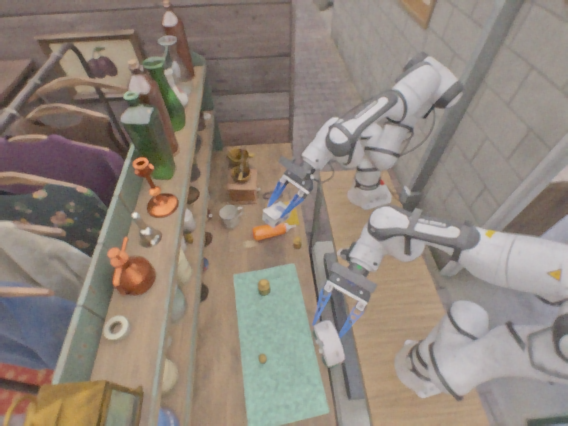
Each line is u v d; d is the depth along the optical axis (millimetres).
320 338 734
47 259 774
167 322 624
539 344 566
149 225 782
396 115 897
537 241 534
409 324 1122
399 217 692
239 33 1303
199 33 1285
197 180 1200
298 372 1011
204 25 1262
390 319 1134
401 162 2699
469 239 581
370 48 3211
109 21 1209
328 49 4524
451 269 2119
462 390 674
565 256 491
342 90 3787
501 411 1670
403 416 941
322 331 746
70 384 422
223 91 1513
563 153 1241
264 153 1708
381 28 2883
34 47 1251
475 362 660
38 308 670
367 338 1090
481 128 1668
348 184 1570
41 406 361
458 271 2164
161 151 911
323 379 1002
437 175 2145
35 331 652
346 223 1413
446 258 2112
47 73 925
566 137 1188
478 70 1580
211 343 1070
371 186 1380
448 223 619
